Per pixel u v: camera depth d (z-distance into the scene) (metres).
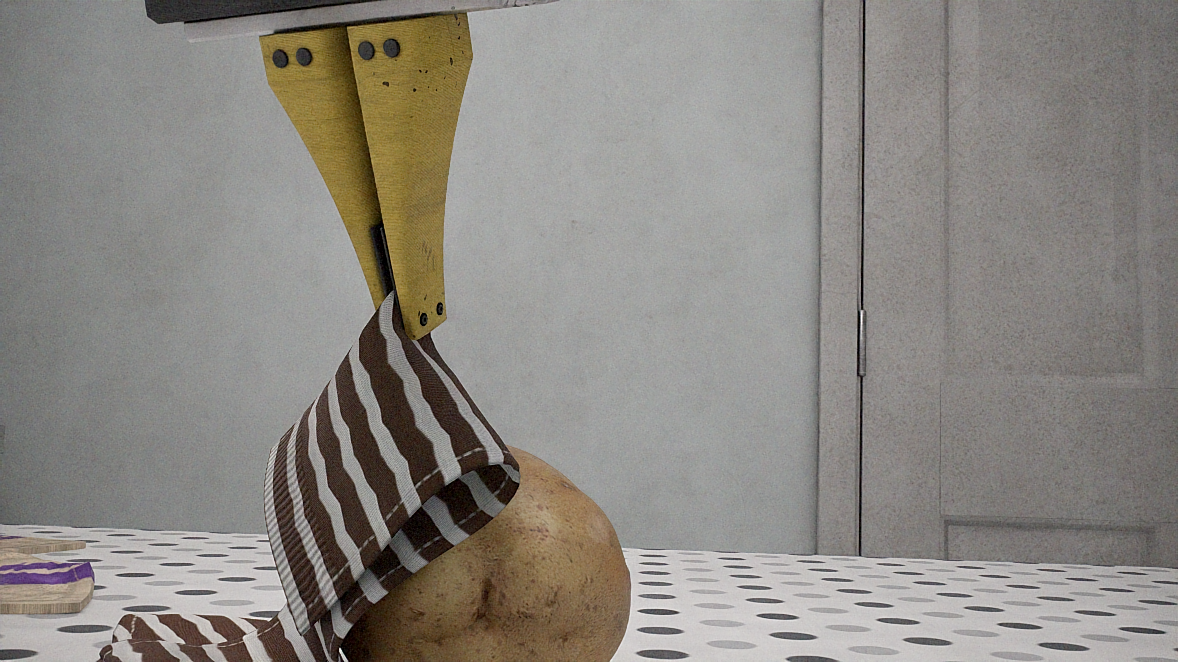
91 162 1.673
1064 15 1.602
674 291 1.595
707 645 0.438
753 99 1.615
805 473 1.558
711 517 1.561
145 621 0.376
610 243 1.608
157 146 1.668
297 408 1.615
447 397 0.294
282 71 0.291
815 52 1.615
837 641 0.456
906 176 1.591
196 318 1.638
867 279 1.581
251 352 1.628
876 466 1.555
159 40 1.684
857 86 1.596
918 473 1.550
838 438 1.546
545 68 1.640
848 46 1.600
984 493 1.542
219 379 1.627
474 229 1.623
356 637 0.305
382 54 0.278
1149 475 1.529
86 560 0.651
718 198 1.604
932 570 0.752
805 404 1.567
